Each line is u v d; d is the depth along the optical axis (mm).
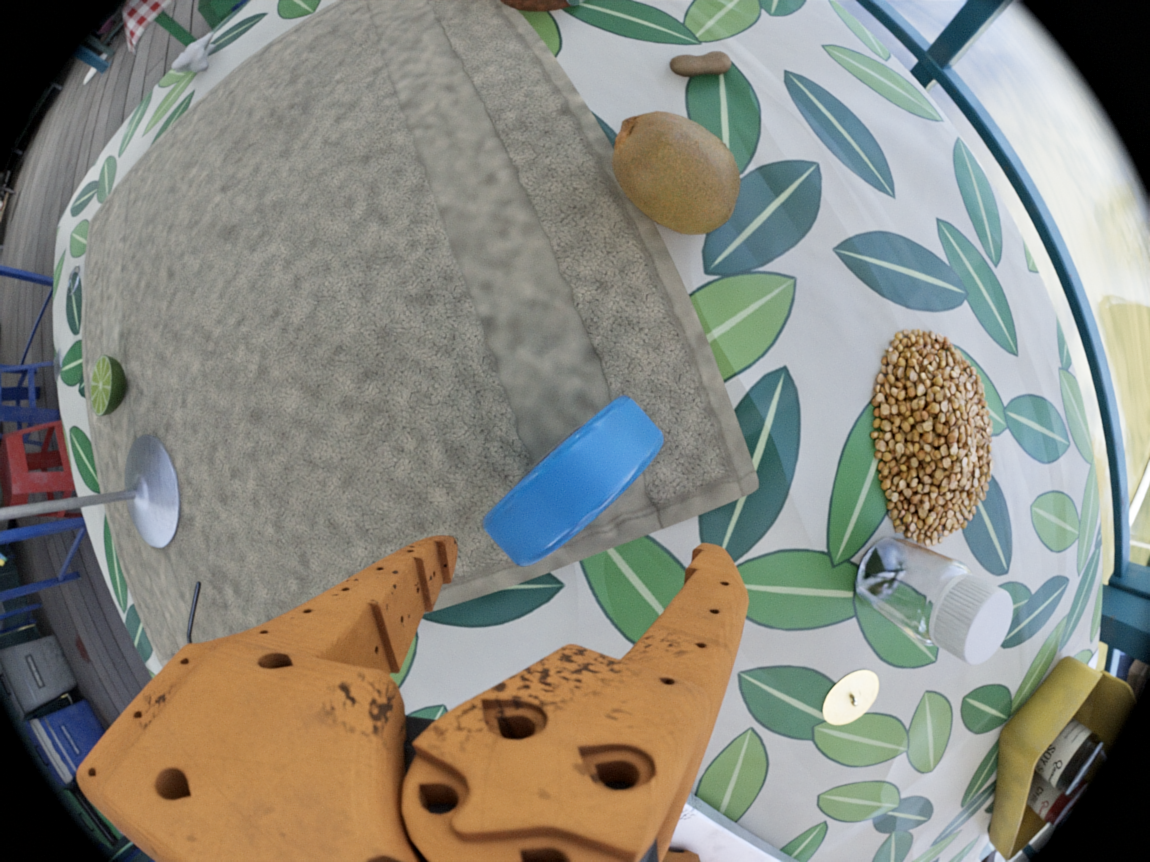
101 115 1100
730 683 189
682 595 76
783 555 186
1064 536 168
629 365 185
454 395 189
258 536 198
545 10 183
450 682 198
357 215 193
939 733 178
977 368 175
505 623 195
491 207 188
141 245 206
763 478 186
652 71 184
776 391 185
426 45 188
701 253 186
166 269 204
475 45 186
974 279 173
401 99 190
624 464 125
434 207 190
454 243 189
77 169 1110
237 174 199
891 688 182
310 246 195
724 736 189
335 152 193
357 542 194
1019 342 171
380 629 75
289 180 195
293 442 195
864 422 182
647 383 185
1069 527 168
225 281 199
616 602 191
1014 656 173
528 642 194
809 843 185
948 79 348
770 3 176
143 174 208
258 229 197
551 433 187
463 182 189
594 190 185
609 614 192
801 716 186
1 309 1227
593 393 186
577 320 186
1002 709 173
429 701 199
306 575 196
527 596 194
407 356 190
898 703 181
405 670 199
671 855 169
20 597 1157
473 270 189
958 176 171
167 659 211
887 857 180
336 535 194
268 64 196
